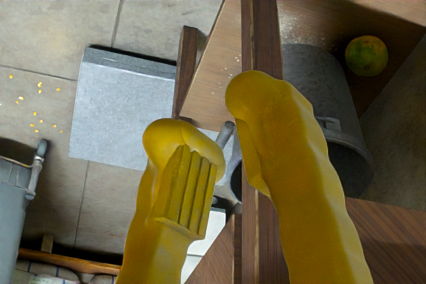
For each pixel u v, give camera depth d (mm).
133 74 1370
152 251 176
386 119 1079
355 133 868
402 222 541
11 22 1336
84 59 1342
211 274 564
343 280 122
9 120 1676
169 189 182
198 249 1813
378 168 1073
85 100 1458
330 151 1053
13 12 1308
